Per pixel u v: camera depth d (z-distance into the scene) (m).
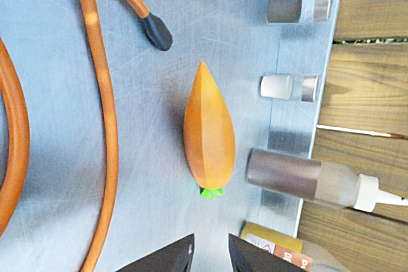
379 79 0.361
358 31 0.360
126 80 0.130
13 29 0.083
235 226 0.364
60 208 0.110
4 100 0.081
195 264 0.257
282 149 0.435
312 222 0.471
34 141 0.095
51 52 0.094
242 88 0.284
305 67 0.382
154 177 0.167
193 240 0.131
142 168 0.154
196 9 0.174
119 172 0.137
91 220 0.126
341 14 0.366
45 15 0.090
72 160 0.111
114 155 0.124
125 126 0.135
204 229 0.261
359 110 0.384
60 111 0.102
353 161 0.407
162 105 0.160
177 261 0.093
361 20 0.355
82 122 0.111
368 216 0.415
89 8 0.097
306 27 0.367
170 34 0.141
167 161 0.177
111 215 0.130
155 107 0.154
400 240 0.398
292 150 0.425
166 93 0.162
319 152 0.432
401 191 0.381
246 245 0.109
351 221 0.432
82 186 0.118
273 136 0.438
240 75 0.271
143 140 0.150
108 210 0.128
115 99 0.126
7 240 0.093
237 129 0.295
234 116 0.278
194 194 0.225
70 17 0.098
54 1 0.092
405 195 0.379
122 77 0.127
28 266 0.102
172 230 0.201
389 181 0.386
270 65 0.372
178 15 0.158
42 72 0.093
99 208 0.129
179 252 0.101
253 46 0.291
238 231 0.384
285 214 0.463
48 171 0.102
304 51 0.377
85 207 0.121
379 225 0.409
